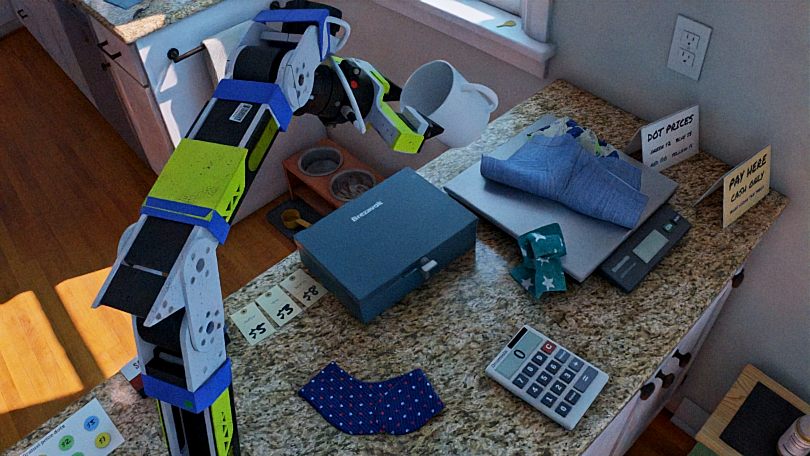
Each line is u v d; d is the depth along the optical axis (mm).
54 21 2652
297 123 2376
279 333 965
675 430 1721
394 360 920
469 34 1540
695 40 1084
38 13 2947
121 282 465
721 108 1126
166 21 1753
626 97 1294
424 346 934
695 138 1180
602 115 1299
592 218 1039
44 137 2953
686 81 1156
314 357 931
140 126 2262
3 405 1894
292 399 884
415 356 922
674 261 1014
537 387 852
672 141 1152
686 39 1098
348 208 1052
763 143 1093
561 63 1383
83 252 2368
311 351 939
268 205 2482
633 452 1688
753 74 1035
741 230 1051
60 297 2212
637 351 901
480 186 1109
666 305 954
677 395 1700
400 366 912
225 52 1902
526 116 1309
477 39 1528
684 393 1670
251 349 947
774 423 1235
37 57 3587
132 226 489
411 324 963
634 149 1198
